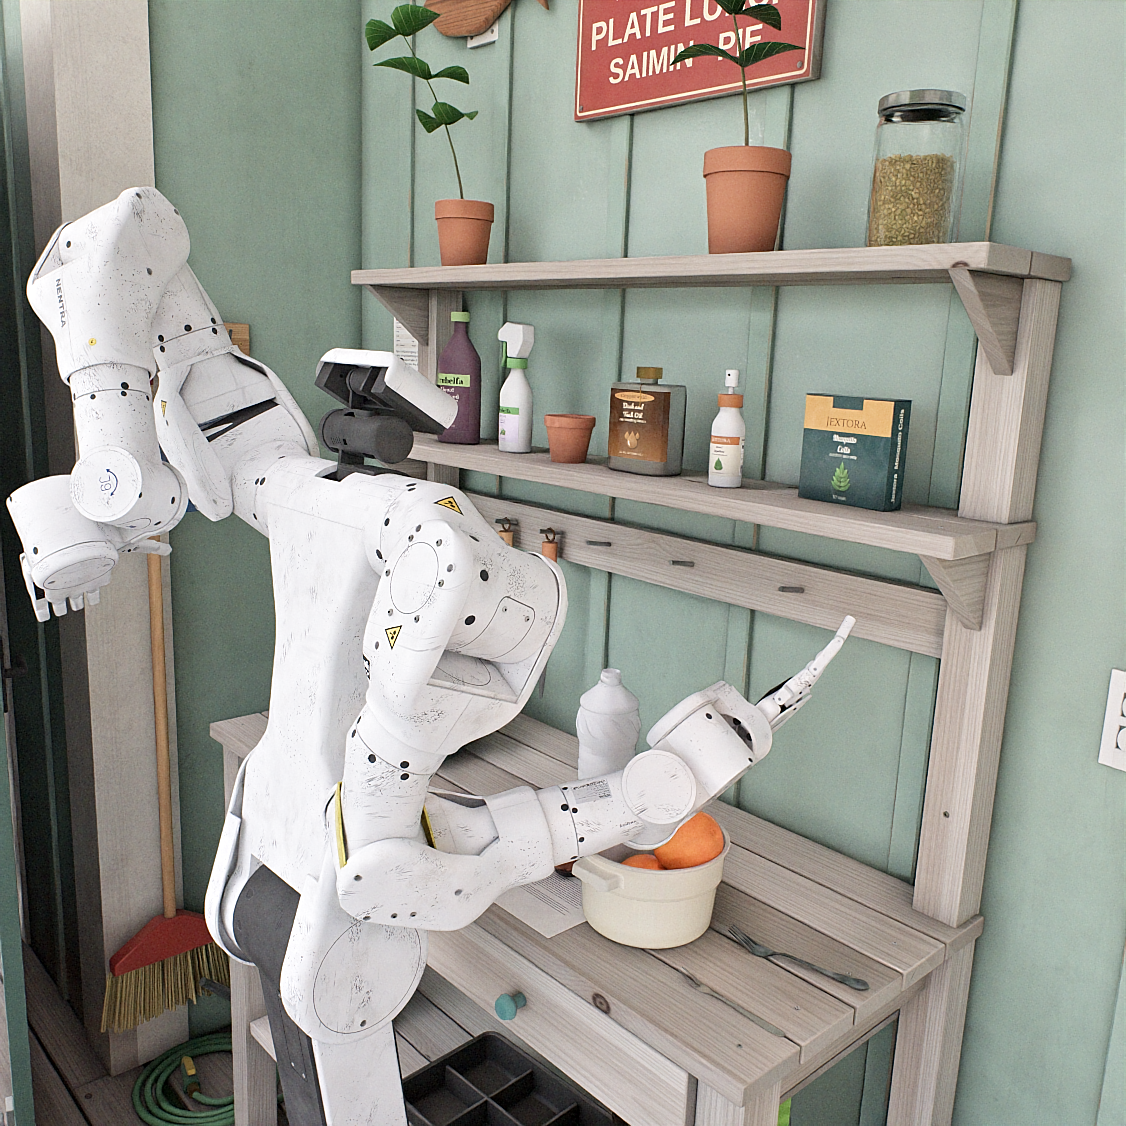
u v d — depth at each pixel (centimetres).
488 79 188.7
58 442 199.1
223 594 218.4
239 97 202.3
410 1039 191.4
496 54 184.5
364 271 185.1
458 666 90.7
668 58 153.8
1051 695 124.9
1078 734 123.0
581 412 180.1
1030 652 126.2
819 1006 112.0
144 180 191.8
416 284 178.6
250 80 203.2
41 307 107.0
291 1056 114.1
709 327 157.3
